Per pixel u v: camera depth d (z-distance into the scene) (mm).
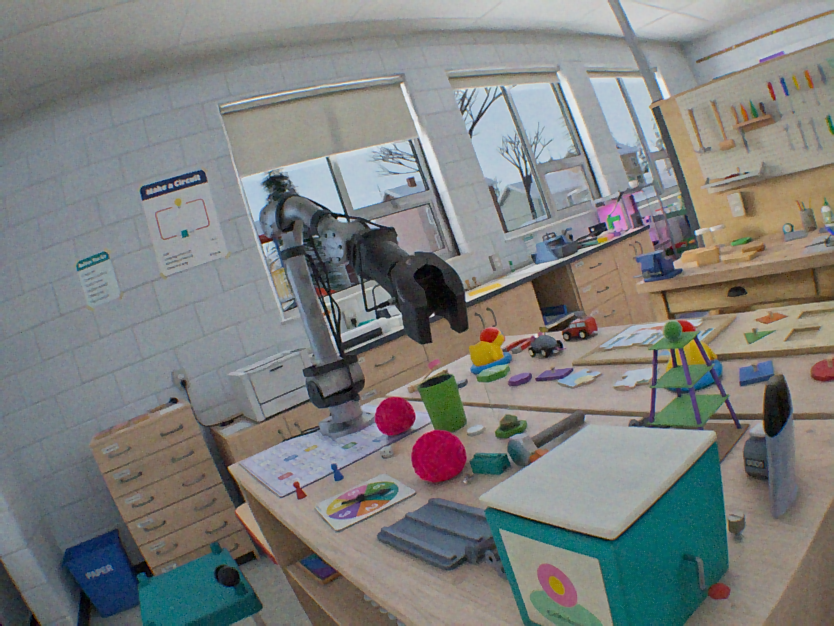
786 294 1821
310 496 806
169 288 2890
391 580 499
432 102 3954
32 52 1938
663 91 5909
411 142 3996
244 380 2509
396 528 602
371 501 712
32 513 2139
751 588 292
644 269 2284
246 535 2539
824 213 1952
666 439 336
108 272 2699
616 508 277
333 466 841
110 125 2731
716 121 2355
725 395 519
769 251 1979
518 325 3392
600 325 3797
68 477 2448
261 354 3147
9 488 1935
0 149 2332
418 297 694
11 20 1586
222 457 2880
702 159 2515
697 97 2390
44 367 2449
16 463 2235
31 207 2453
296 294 1087
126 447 2279
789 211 2207
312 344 1102
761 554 320
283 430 2554
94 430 2573
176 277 2917
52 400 2456
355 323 3412
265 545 1309
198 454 2468
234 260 3108
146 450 2332
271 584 2268
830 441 404
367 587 498
